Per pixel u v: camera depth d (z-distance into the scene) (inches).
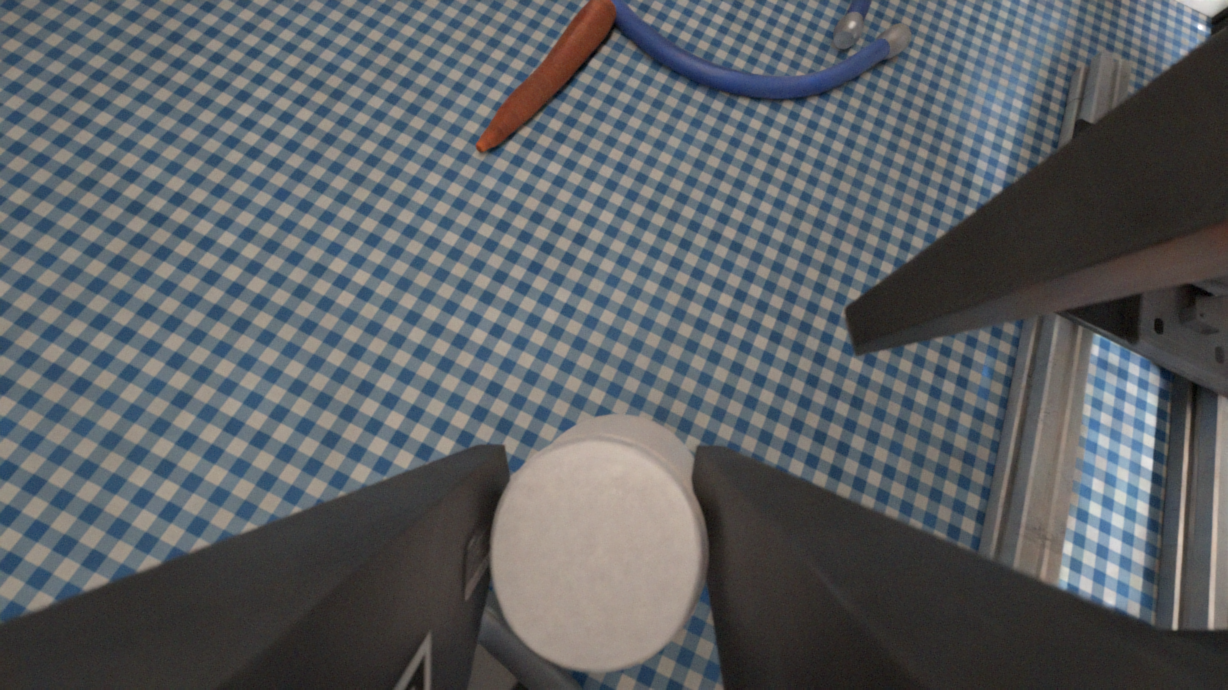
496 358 12.75
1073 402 13.24
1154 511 13.93
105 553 10.45
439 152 14.28
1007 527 12.40
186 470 11.09
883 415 13.70
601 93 15.66
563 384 12.78
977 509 13.26
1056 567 11.84
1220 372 13.39
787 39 17.40
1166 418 14.88
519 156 14.59
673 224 14.60
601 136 15.18
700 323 13.79
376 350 12.41
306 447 11.55
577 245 13.99
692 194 15.00
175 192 12.92
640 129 15.45
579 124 15.20
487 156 14.45
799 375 13.72
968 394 14.24
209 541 10.75
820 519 2.04
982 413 14.12
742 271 14.45
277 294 12.50
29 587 10.11
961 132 17.20
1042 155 17.38
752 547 2.23
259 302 12.38
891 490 13.10
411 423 12.01
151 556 10.54
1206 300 14.06
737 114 16.13
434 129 14.48
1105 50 17.65
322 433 11.69
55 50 13.64
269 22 14.81
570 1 16.60
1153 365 15.38
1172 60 19.85
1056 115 18.06
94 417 11.16
